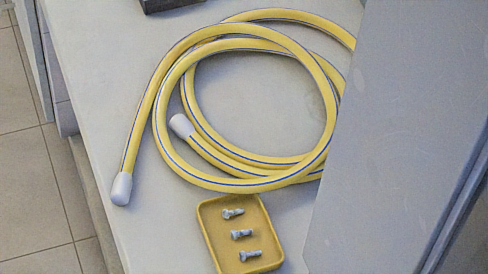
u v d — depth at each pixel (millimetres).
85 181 1784
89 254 1782
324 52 929
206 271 786
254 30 910
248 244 798
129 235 806
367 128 470
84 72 912
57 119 1789
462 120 370
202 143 844
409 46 400
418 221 437
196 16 956
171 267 788
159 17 955
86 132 870
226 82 905
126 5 964
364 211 503
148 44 933
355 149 493
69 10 959
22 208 1841
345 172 517
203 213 816
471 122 364
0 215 1831
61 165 1901
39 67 1712
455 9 354
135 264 790
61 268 1765
